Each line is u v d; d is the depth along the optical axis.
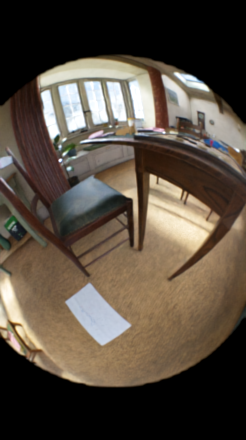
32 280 0.711
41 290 0.650
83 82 0.654
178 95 0.920
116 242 0.886
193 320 0.341
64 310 0.547
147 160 0.294
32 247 0.979
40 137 0.632
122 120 1.820
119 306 0.558
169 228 0.878
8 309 0.393
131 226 0.628
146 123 1.656
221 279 0.438
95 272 0.744
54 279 0.724
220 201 0.153
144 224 0.564
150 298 0.559
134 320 0.475
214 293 0.399
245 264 0.338
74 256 0.509
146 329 0.412
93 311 0.547
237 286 0.282
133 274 0.694
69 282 0.705
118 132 0.364
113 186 1.436
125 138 0.304
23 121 0.346
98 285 0.675
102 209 0.480
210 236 0.214
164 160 0.243
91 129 1.602
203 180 0.174
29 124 0.431
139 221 0.557
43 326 0.410
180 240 0.782
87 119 1.404
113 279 0.692
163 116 1.195
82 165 1.578
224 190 0.131
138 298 0.576
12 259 0.887
